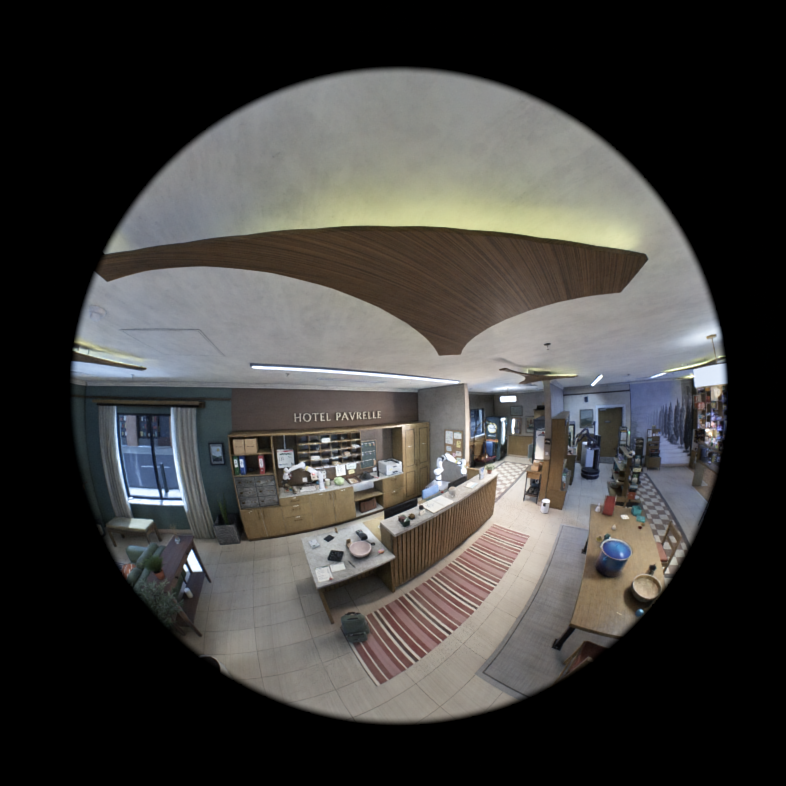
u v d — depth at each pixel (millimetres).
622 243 194
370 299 570
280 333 951
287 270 368
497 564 1813
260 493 2347
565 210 203
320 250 326
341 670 494
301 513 2684
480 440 7030
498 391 6860
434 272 434
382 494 3761
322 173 187
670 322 354
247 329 813
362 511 3472
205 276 351
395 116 90
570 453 3648
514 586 1343
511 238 276
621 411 3584
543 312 723
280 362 1598
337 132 109
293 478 3049
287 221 284
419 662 621
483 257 355
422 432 4522
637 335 660
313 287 585
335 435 3657
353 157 165
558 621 629
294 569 1751
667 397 2109
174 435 1662
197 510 1707
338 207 279
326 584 1107
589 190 123
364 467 3972
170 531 1309
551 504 2832
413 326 809
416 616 1184
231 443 2251
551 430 3095
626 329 643
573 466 3479
